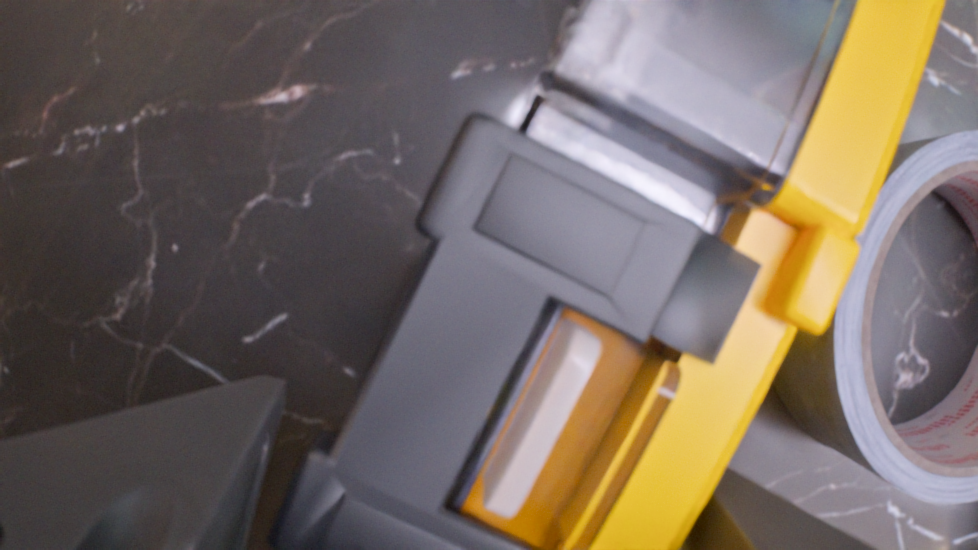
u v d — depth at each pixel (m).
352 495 0.090
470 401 0.090
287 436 0.229
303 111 0.223
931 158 0.173
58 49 0.219
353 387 0.228
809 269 0.089
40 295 0.224
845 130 0.089
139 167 0.222
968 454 0.190
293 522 0.090
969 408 0.217
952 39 0.227
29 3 0.217
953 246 0.231
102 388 0.226
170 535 0.063
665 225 0.089
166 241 0.224
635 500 0.098
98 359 0.226
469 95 0.224
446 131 0.225
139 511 0.067
